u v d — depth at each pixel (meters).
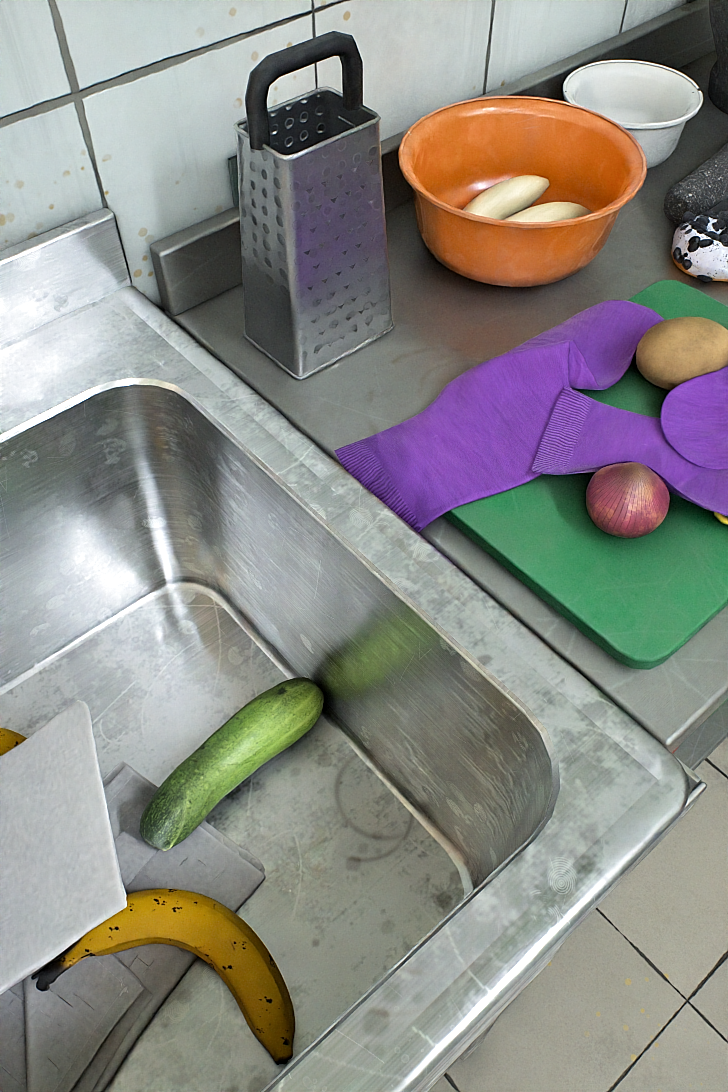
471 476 0.593
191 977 0.584
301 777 0.668
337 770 0.672
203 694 0.712
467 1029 0.367
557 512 0.576
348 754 0.680
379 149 0.592
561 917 0.391
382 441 0.622
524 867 0.406
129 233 0.668
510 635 0.482
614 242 0.781
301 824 0.646
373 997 0.374
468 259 0.706
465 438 0.615
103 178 0.627
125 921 0.569
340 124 0.614
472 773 0.546
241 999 0.548
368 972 0.585
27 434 0.592
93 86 0.582
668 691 0.509
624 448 0.607
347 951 0.593
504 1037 1.126
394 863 0.628
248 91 0.532
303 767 0.673
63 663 0.731
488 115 0.770
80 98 0.581
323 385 0.671
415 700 0.558
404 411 0.652
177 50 0.605
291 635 0.680
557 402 0.629
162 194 0.667
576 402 0.630
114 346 0.635
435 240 0.719
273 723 0.651
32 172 0.590
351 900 0.613
